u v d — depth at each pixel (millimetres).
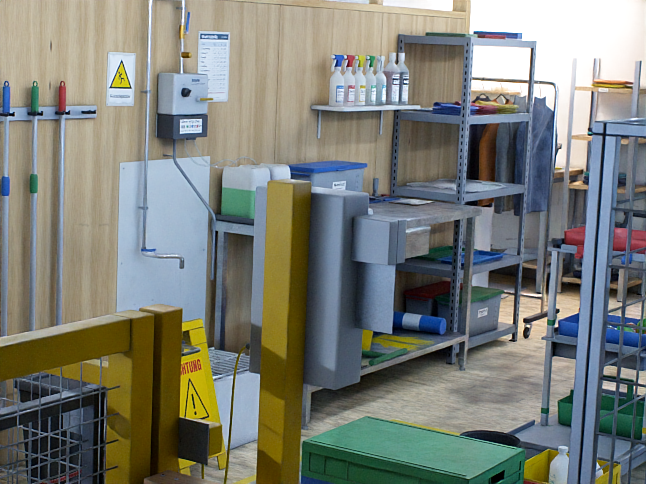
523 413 6735
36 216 5499
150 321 2514
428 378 7353
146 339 2510
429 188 7816
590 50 10236
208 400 5648
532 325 8477
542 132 8595
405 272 8064
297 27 6857
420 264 7806
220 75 6381
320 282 2536
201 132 6155
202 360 5654
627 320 5996
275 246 2510
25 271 5483
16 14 5284
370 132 7554
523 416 6680
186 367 5565
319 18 7010
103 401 2584
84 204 5723
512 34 8012
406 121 7869
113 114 5807
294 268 2507
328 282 2526
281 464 2551
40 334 2311
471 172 8676
